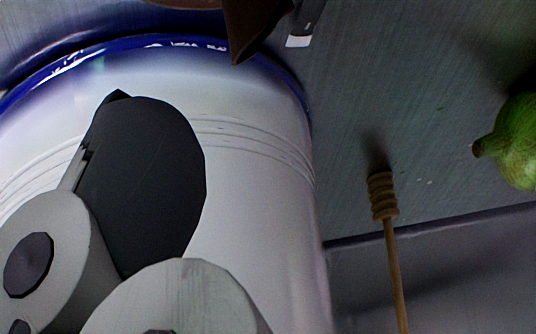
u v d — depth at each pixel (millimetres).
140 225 143
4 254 147
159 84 387
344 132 537
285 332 399
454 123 557
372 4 406
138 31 389
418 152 592
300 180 442
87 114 388
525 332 748
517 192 719
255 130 409
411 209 707
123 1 366
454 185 671
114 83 387
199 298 79
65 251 139
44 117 399
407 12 419
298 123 455
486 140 509
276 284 400
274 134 424
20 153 408
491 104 540
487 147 508
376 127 539
